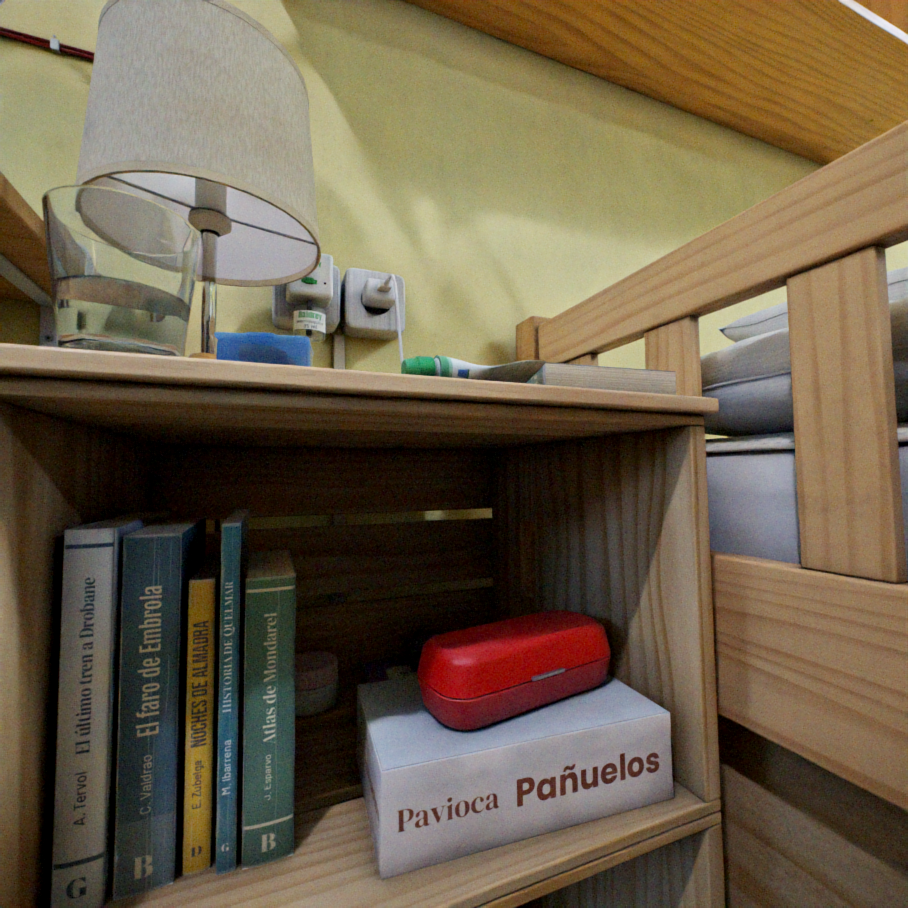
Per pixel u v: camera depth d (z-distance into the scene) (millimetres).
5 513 209
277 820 281
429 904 250
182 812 291
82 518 298
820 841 351
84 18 533
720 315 905
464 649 324
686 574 341
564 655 348
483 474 631
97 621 256
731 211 934
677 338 443
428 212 682
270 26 611
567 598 473
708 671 332
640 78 822
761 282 365
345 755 385
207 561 345
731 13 708
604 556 423
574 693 356
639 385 338
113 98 321
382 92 665
